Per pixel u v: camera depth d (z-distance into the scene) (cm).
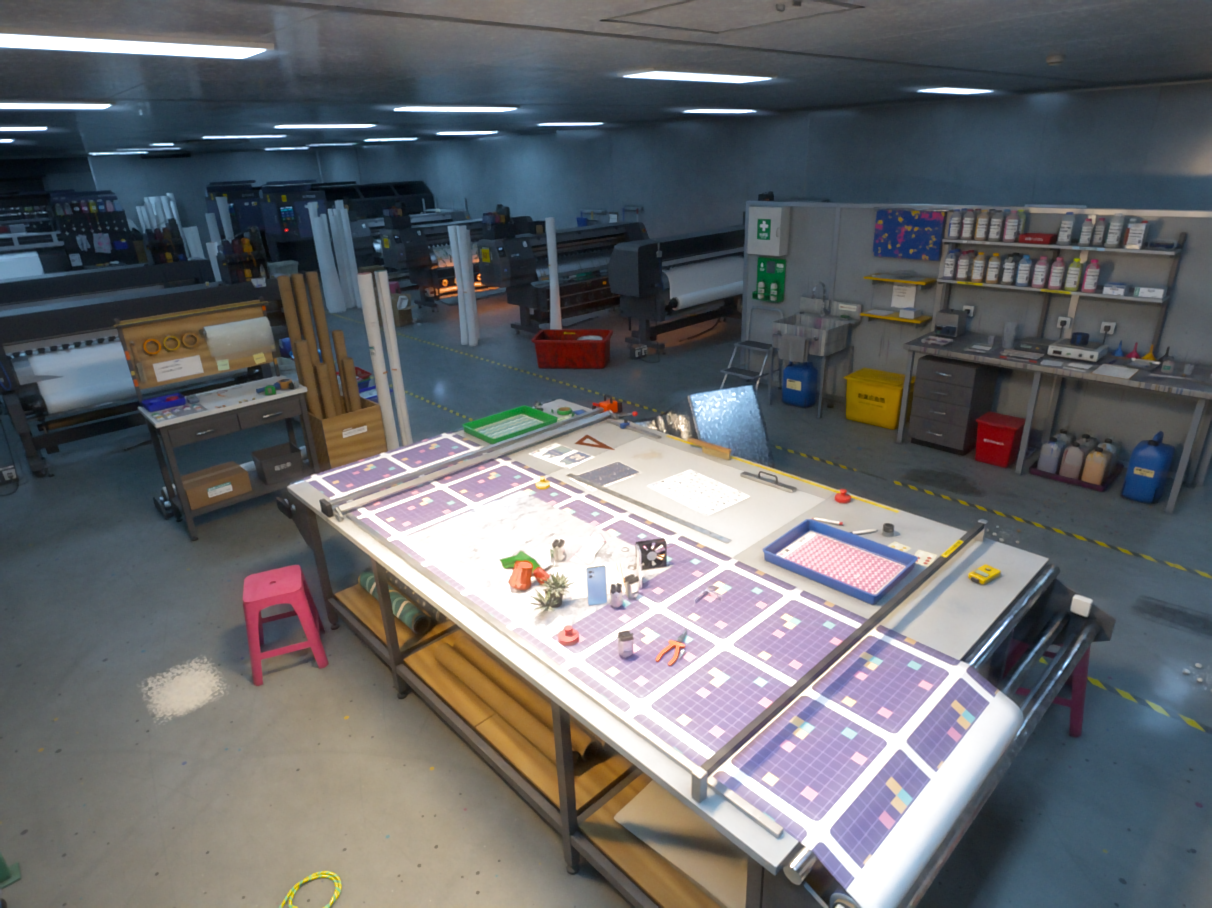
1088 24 314.3
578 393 775.9
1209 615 381.3
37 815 291.7
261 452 550.8
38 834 283.2
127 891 259.3
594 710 212.9
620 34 287.7
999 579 267.4
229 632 401.5
